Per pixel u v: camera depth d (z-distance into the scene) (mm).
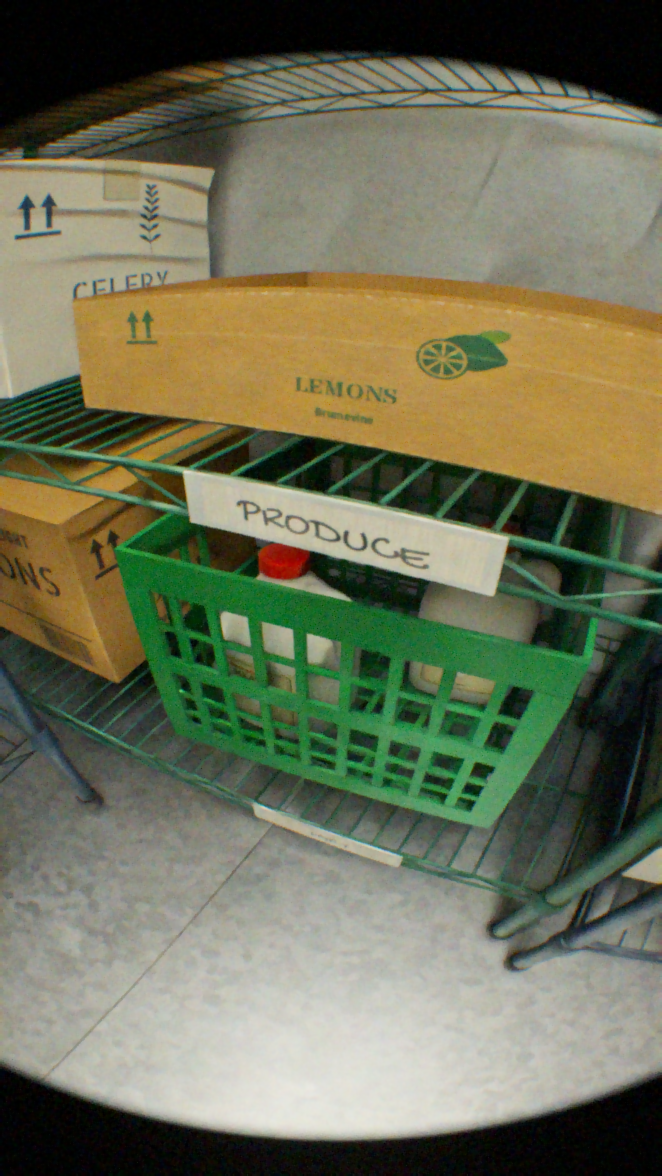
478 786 540
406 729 436
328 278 499
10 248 326
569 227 450
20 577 598
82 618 589
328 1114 339
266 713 496
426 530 236
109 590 592
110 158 548
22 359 406
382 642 378
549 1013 458
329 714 459
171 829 702
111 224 398
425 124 405
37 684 918
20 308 374
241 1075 387
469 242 511
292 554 492
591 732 858
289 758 544
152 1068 381
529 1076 374
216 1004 479
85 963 506
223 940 562
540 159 396
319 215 547
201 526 513
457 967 532
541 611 570
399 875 654
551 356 219
